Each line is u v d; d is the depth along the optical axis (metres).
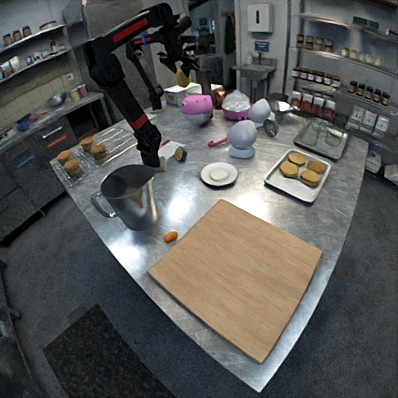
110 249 0.484
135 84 1.935
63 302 1.206
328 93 1.790
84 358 0.928
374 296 0.992
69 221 1.781
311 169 0.603
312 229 0.465
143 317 1.135
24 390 0.577
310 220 0.485
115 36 0.373
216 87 1.033
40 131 1.477
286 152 0.675
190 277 0.395
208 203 0.564
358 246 1.283
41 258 1.489
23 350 0.901
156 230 0.515
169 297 0.389
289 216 0.502
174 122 0.974
